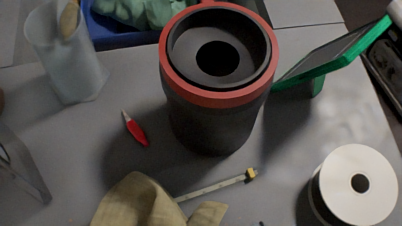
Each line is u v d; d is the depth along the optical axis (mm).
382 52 1427
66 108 437
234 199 392
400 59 1369
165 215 317
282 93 455
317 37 498
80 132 423
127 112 437
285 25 506
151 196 353
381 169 366
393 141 428
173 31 318
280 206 389
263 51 329
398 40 1374
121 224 364
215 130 350
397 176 407
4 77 456
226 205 365
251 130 407
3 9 512
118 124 429
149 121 432
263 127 432
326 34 501
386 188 357
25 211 377
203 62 417
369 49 1539
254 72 323
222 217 383
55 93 446
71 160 407
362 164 369
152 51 479
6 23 499
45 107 437
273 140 425
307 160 414
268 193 396
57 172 399
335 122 438
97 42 659
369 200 351
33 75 458
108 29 717
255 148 420
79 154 410
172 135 425
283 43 491
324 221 379
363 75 471
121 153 413
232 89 298
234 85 294
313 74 364
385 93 1520
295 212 386
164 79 328
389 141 428
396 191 355
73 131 423
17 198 383
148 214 360
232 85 294
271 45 320
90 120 430
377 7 1760
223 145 386
